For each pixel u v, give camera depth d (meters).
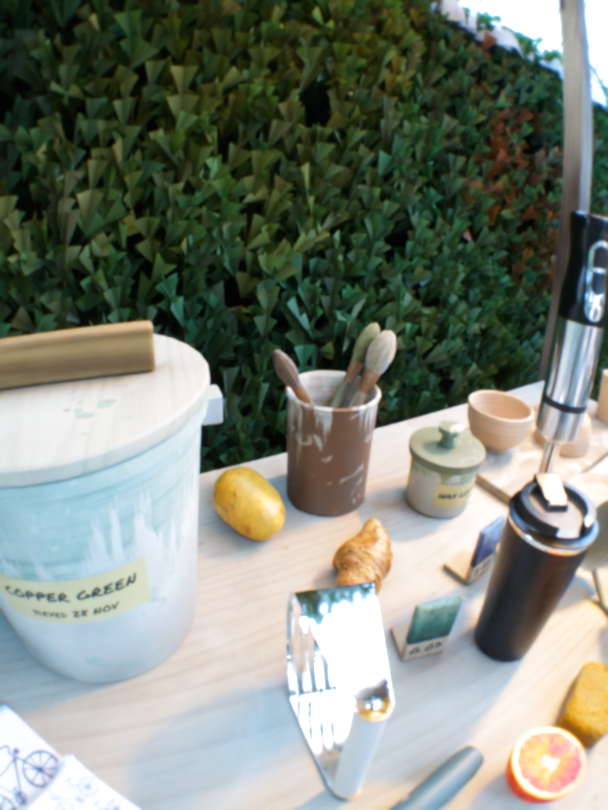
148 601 0.347
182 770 0.296
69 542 0.278
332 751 0.317
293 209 0.802
